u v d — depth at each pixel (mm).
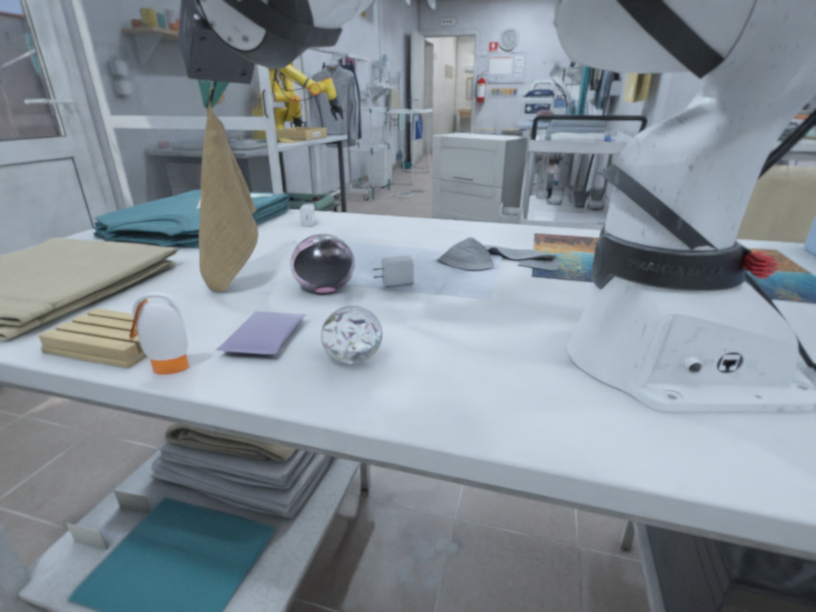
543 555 1146
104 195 2605
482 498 1310
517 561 1131
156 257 717
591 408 414
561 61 7481
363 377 460
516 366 479
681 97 1738
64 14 2265
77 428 1592
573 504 399
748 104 339
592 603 1037
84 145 2478
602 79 3013
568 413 407
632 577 1093
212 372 469
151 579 875
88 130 2458
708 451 363
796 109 344
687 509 325
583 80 3055
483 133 7843
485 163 3794
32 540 1187
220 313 598
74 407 1700
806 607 586
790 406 406
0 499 1309
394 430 386
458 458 365
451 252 775
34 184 2267
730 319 399
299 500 1038
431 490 1337
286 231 969
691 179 363
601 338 451
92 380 459
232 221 632
